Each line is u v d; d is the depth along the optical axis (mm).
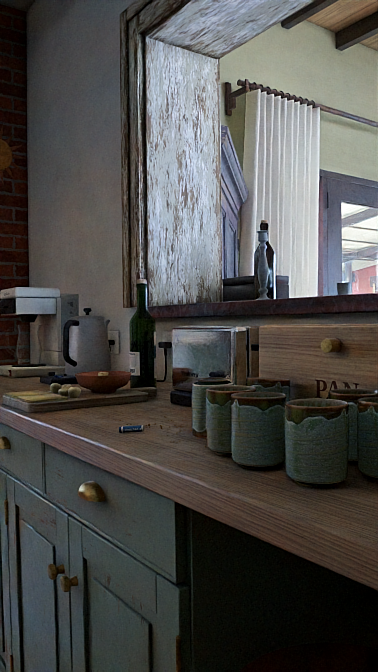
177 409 1247
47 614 1251
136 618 918
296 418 638
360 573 484
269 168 3561
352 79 4328
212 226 2098
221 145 2337
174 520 812
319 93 4122
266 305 1424
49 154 2661
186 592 814
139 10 1903
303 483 647
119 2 2077
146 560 882
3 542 1494
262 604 896
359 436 671
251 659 885
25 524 1353
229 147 2468
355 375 850
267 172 3571
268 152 3561
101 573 1033
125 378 1388
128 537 932
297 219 3765
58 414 1194
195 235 2055
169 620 830
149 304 1951
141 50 1931
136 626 919
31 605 1337
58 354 2119
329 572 984
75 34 2398
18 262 2891
